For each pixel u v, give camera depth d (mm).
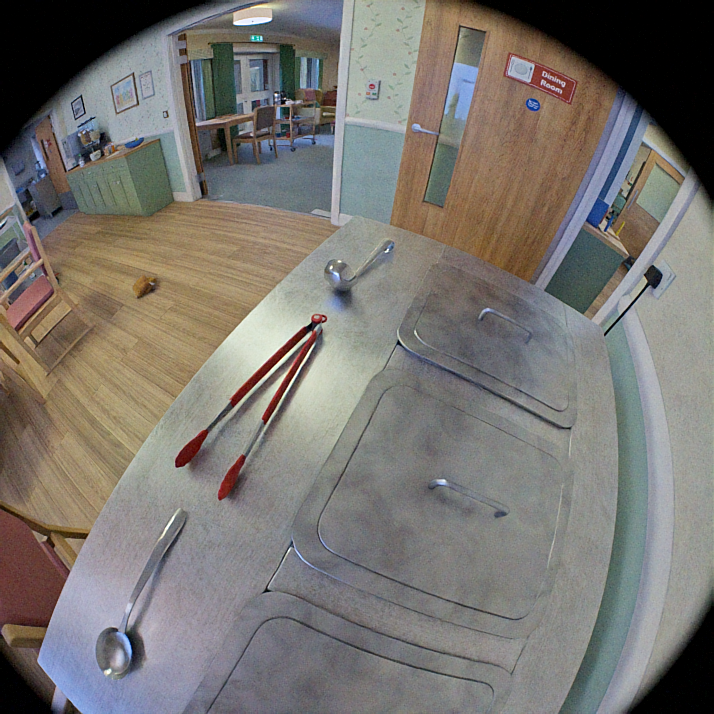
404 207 1587
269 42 2446
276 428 343
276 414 352
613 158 684
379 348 410
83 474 1106
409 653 221
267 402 359
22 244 1443
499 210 1307
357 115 1365
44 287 1164
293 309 439
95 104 1393
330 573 262
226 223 2231
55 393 1311
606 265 1254
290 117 3033
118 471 1142
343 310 443
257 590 254
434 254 548
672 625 130
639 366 426
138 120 1667
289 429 343
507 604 243
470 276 509
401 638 235
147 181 2114
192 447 309
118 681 167
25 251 1339
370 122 1373
